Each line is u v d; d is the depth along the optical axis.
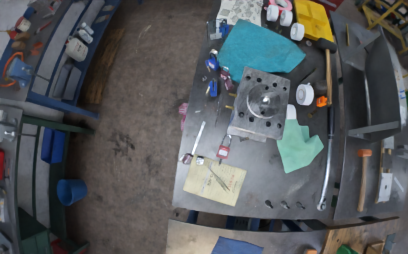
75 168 1.333
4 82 0.570
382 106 0.430
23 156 0.879
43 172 1.133
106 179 1.327
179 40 1.498
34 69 0.573
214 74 0.608
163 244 1.260
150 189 1.324
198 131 0.582
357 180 0.539
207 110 0.591
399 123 0.304
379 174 0.538
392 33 1.479
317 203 0.549
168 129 1.388
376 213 0.516
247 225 1.133
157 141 1.375
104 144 1.368
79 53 1.206
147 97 1.423
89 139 1.372
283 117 0.417
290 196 0.554
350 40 0.627
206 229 0.521
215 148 0.575
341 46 0.618
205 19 1.534
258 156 0.572
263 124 0.414
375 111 0.505
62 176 1.161
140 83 1.440
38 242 0.617
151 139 1.377
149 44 1.495
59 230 1.083
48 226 1.107
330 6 1.263
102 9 1.393
